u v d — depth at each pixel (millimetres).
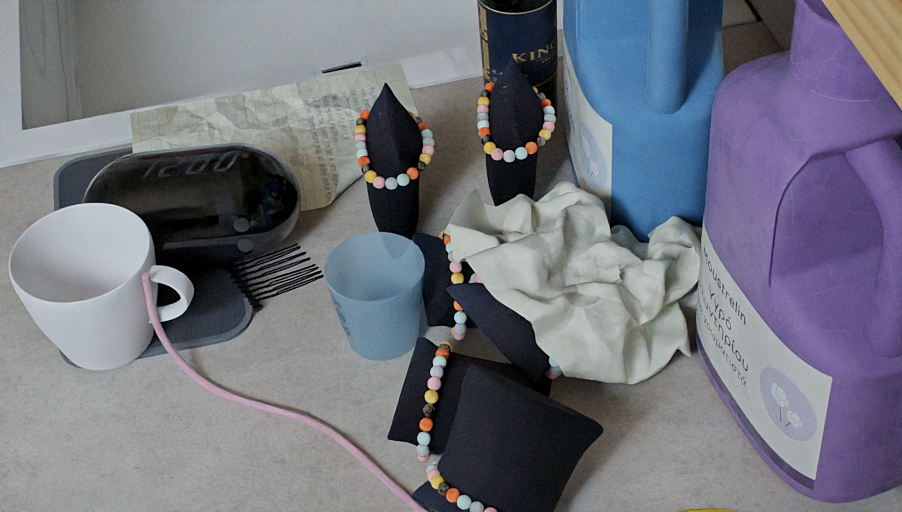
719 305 841
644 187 936
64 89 1422
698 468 855
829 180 728
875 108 700
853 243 766
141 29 1559
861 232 762
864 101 694
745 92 761
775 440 825
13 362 951
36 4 1357
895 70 429
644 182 933
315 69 1486
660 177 931
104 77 1503
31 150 1105
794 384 782
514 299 864
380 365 928
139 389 927
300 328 956
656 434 875
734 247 796
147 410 915
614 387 903
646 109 904
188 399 919
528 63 1030
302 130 1100
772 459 837
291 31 1539
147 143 1095
